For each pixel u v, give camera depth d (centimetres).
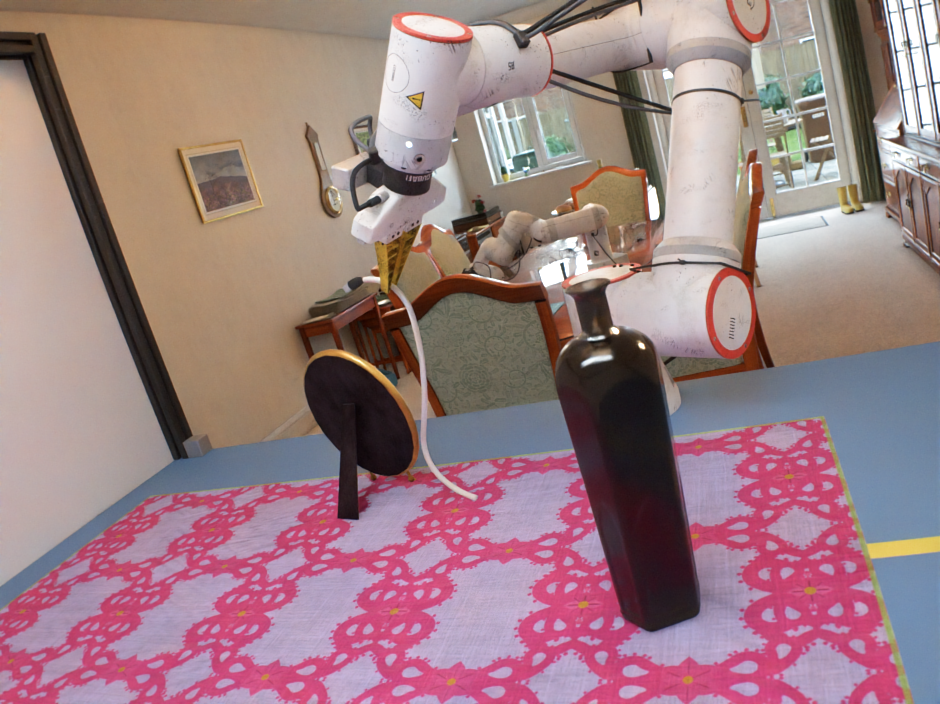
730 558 67.7
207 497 122.7
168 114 374.7
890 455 76.1
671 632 60.4
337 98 539.8
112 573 103.0
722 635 58.2
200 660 75.6
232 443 382.9
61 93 131.4
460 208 730.0
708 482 82.2
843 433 83.7
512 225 256.6
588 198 410.2
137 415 142.3
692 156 91.7
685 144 92.6
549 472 96.4
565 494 89.4
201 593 90.2
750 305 92.5
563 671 59.7
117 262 139.7
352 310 459.9
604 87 93.1
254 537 102.2
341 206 514.2
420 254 326.0
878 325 349.0
